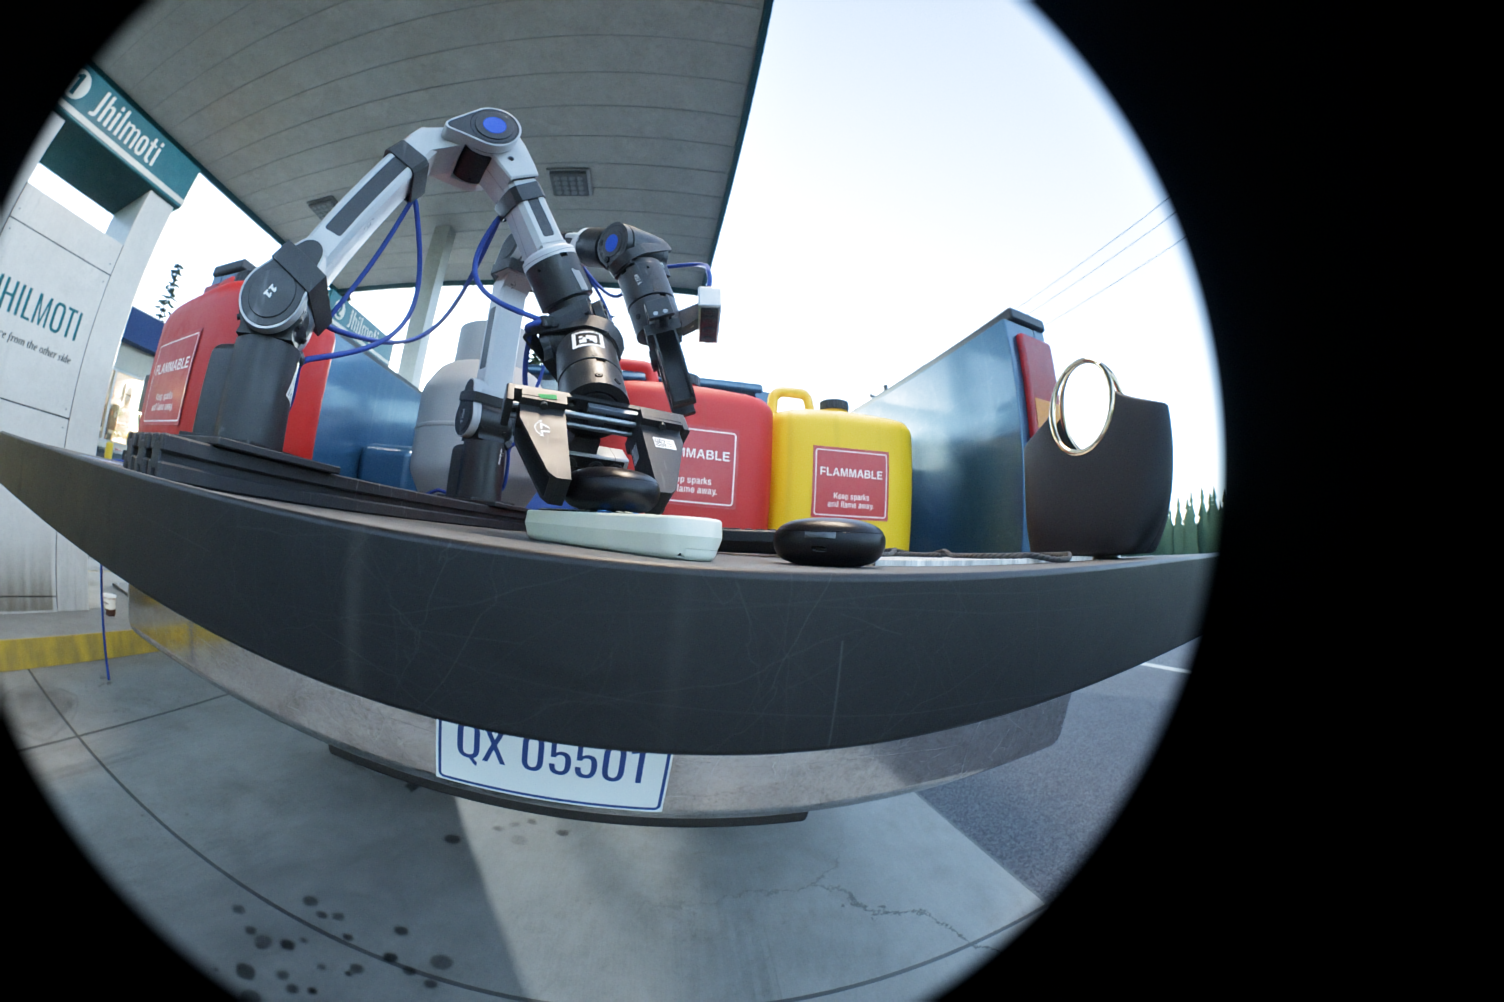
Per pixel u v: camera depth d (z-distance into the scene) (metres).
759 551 0.427
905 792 0.445
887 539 0.818
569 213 4.912
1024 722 0.425
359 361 1.373
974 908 0.387
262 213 4.510
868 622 0.143
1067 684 0.121
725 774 0.482
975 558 0.318
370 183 0.358
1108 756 0.638
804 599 0.147
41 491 0.202
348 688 0.155
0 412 0.637
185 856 0.427
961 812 0.799
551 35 2.436
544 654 0.152
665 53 2.532
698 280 6.080
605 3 2.096
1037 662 0.127
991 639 0.134
